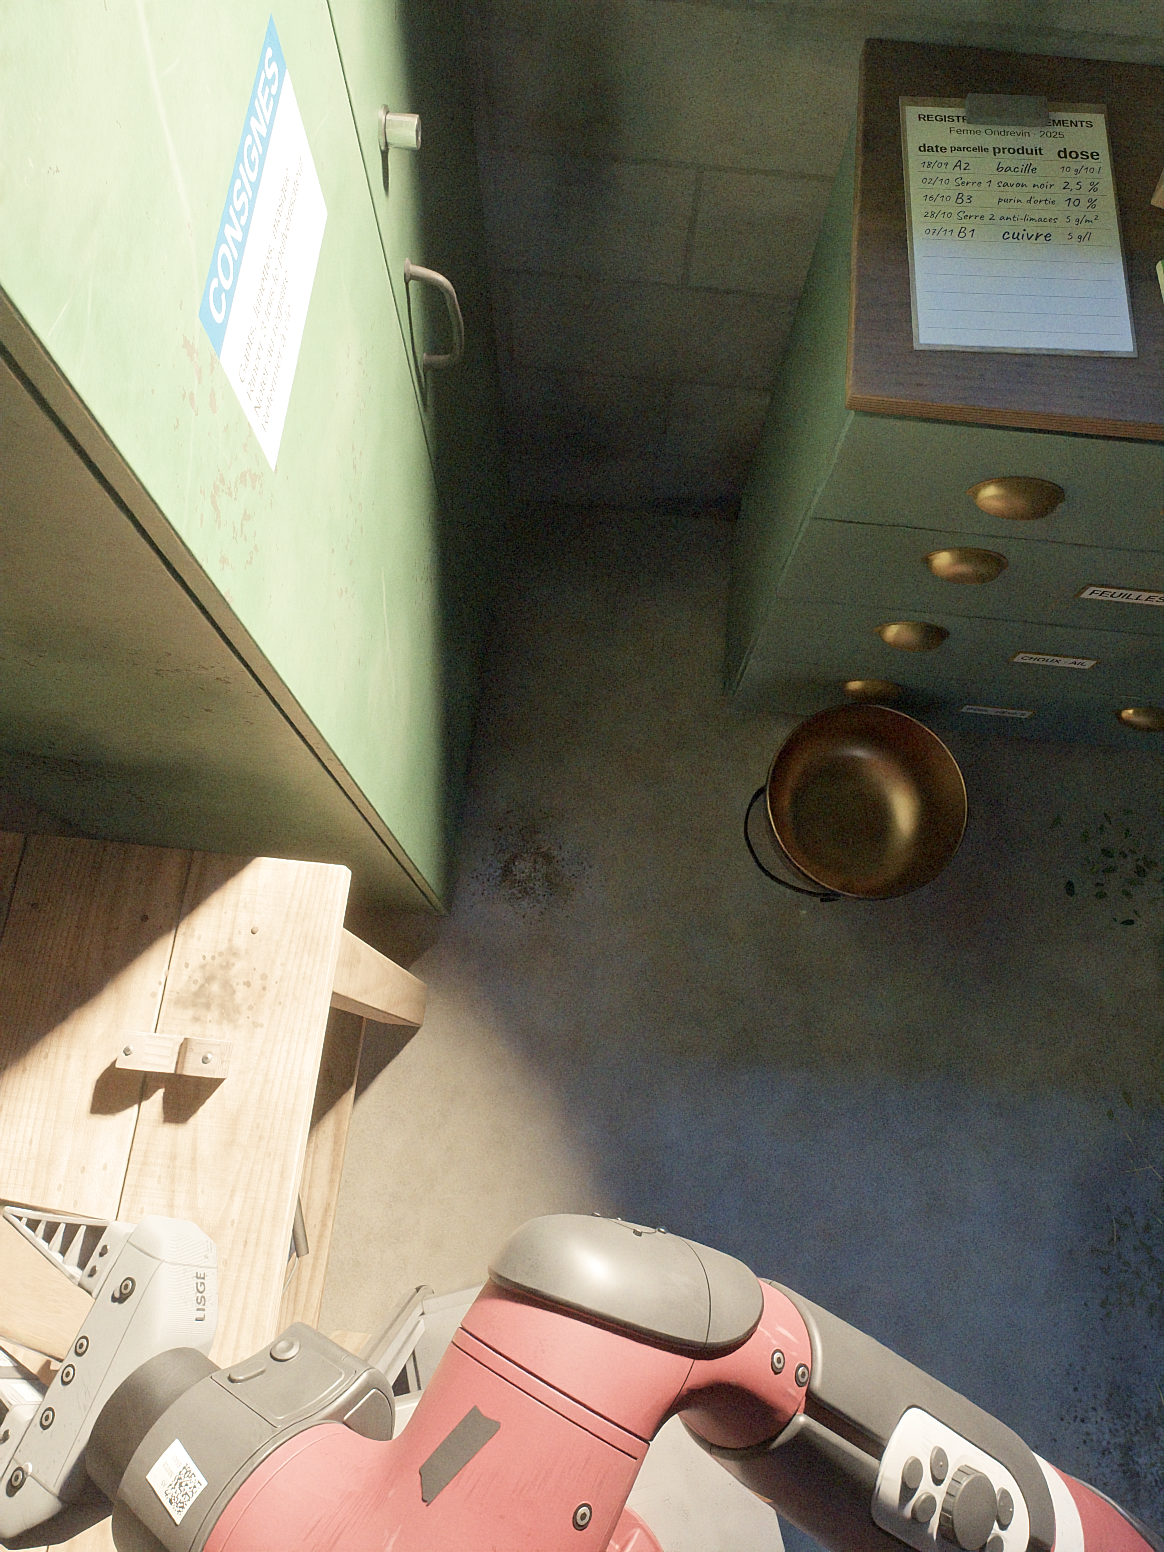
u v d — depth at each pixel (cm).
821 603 141.1
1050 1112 175.1
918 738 163.1
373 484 92.6
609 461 188.4
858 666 159.7
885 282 101.0
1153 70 108.5
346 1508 37.5
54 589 61.4
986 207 103.0
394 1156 171.7
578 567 200.5
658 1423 39.1
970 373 98.4
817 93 116.0
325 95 69.0
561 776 189.4
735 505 198.0
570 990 179.3
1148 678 153.1
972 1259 168.9
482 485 160.1
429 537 121.4
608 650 196.0
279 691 74.9
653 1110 174.3
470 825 186.7
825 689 169.8
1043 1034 178.5
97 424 44.5
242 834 126.1
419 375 106.9
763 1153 172.7
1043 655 149.0
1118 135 106.2
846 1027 178.3
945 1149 173.3
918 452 106.9
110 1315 47.1
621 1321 38.6
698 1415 42.3
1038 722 173.9
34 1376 51.1
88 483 49.1
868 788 172.1
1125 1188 172.1
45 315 39.6
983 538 121.3
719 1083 175.6
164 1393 43.8
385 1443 40.5
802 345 138.6
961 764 191.1
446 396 122.9
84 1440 44.8
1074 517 115.3
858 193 104.0
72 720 87.0
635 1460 38.3
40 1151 86.5
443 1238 168.5
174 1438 41.1
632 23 110.5
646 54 113.7
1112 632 140.5
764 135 121.7
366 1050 176.1
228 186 55.1
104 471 48.0
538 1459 36.3
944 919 183.5
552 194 132.9
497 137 125.7
